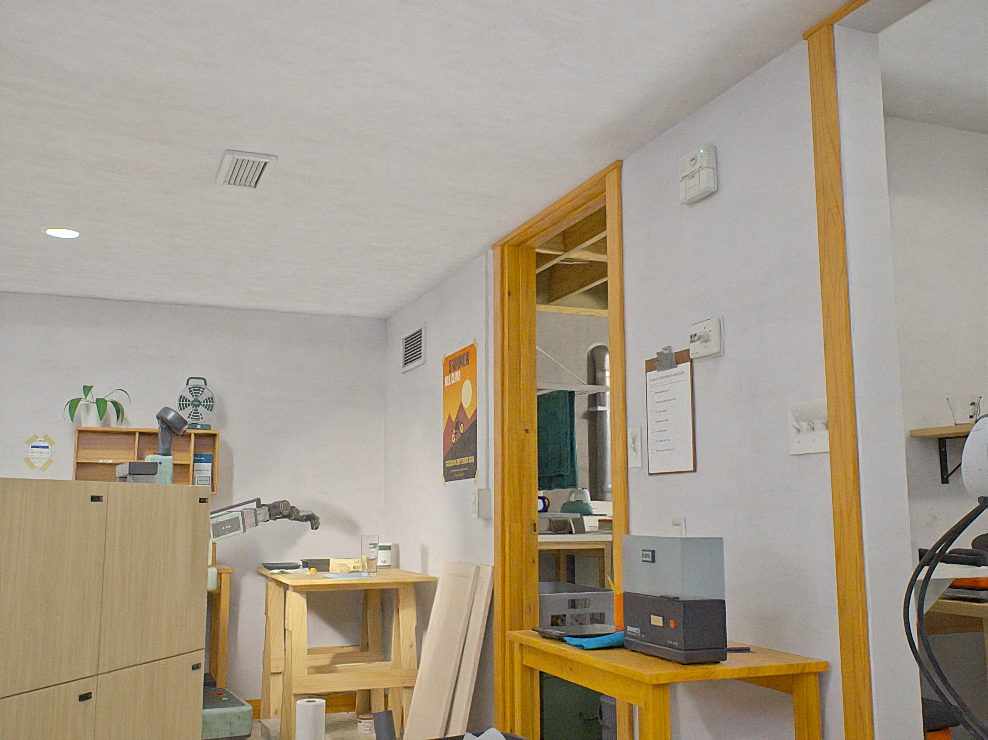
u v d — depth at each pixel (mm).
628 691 1928
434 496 4404
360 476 5167
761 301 2252
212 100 2483
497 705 3548
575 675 2144
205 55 2238
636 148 2815
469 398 4041
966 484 819
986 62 2615
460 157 2886
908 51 2552
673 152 2647
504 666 3541
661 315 2660
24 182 3103
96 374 4759
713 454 2398
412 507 4709
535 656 2343
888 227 2041
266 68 2304
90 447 4686
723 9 2034
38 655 2314
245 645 4837
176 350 4912
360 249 3903
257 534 4932
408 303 4924
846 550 1928
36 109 2538
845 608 1923
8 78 2356
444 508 4267
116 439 4734
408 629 4269
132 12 2044
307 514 4556
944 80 2724
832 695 1968
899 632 1906
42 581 2337
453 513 4154
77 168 2976
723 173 2421
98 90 2424
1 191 3190
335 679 4070
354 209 3384
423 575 4272
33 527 2316
